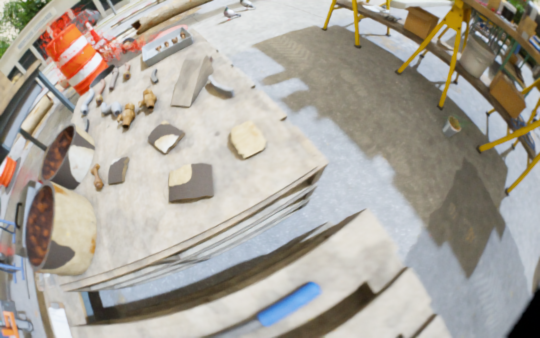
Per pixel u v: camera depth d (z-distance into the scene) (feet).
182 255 1.452
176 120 1.806
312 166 1.292
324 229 1.795
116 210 1.337
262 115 1.637
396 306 0.583
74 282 0.946
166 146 1.566
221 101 1.834
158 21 9.077
